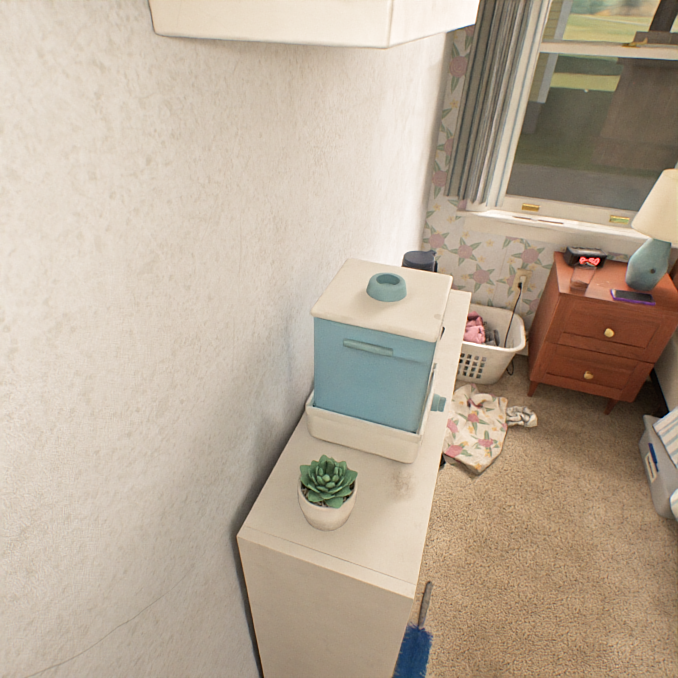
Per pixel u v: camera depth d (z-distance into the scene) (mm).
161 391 417
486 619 1396
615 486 1801
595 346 1889
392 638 650
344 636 701
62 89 260
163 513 467
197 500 534
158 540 469
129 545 421
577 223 2036
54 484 318
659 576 1518
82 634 384
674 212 1587
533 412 2081
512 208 2121
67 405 314
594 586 1486
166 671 553
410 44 1085
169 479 464
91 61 274
